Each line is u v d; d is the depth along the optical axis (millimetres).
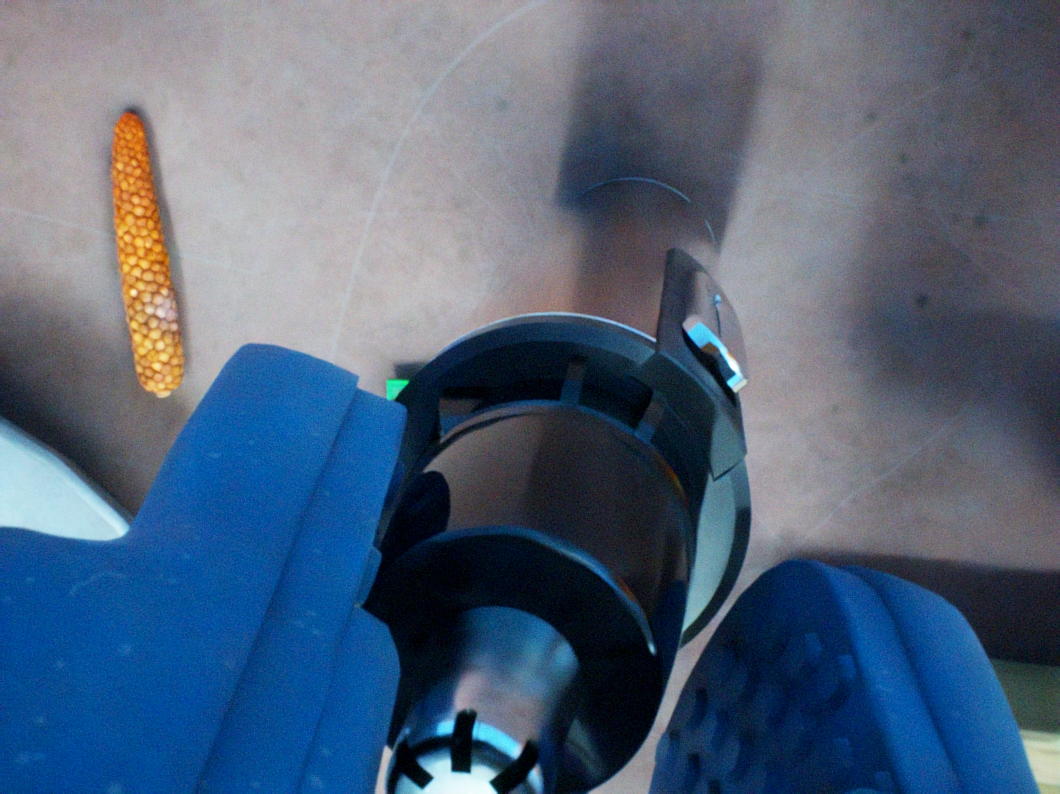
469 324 83
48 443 204
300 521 50
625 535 58
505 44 173
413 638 57
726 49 169
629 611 55
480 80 175
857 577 70
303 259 187
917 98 167
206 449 53
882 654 60
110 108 185
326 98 179
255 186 185
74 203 191
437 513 58
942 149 168
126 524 179
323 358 192
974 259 172
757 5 166
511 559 55
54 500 198
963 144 167
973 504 182
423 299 186
